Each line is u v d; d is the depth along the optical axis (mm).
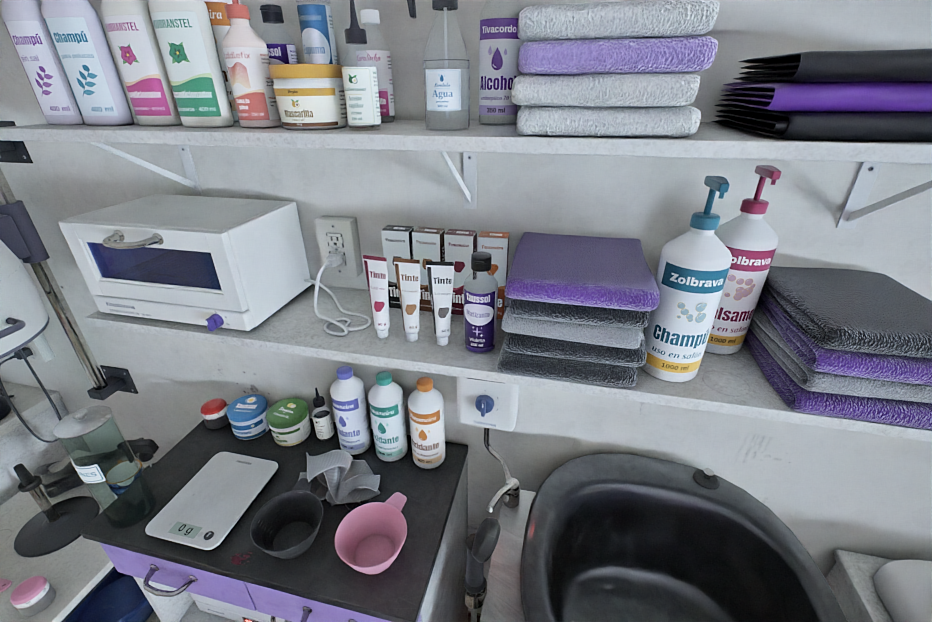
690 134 472
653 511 877
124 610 1371
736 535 817
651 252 762
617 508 890
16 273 905
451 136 520
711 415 885
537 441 1028
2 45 875
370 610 741
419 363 694
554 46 449
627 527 904
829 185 655
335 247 872
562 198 755
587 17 433
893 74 404
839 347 529
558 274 601
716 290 571
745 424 877
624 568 931
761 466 914
